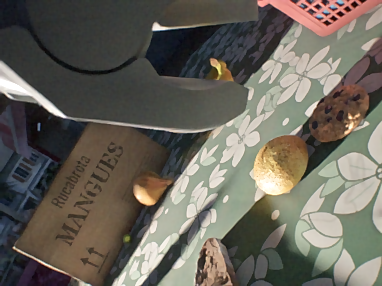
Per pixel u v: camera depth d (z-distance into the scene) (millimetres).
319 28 427
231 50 859
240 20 142
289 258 278
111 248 706
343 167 282
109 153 734
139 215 745
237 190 425
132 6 97
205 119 134
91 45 91
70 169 692
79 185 694
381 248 206
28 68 80
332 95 336
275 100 473
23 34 77
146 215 701
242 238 356
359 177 259
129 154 755
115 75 99
